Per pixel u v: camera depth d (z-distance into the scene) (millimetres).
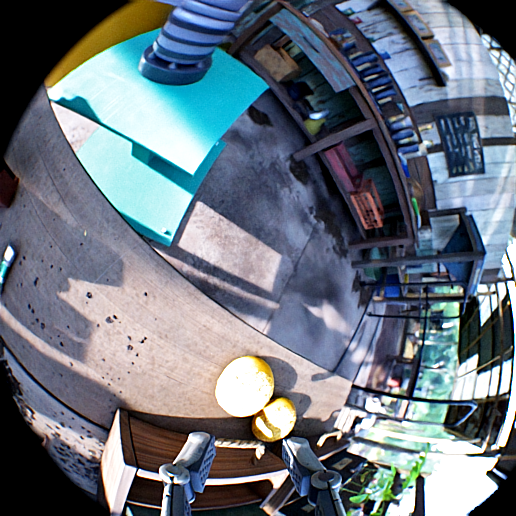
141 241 120
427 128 892
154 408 103
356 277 1923
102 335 85
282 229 1123
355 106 1184
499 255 1250
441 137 927
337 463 178
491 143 584
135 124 183
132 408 86
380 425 4140
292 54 869
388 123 766
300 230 1252
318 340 1342
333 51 477
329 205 1586
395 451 1132
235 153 881
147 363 112
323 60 553
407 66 581
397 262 1478
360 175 1515
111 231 99
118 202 456
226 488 90
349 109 1200
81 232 76
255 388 153
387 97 789
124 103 147
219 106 316
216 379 159
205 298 163
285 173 1177
